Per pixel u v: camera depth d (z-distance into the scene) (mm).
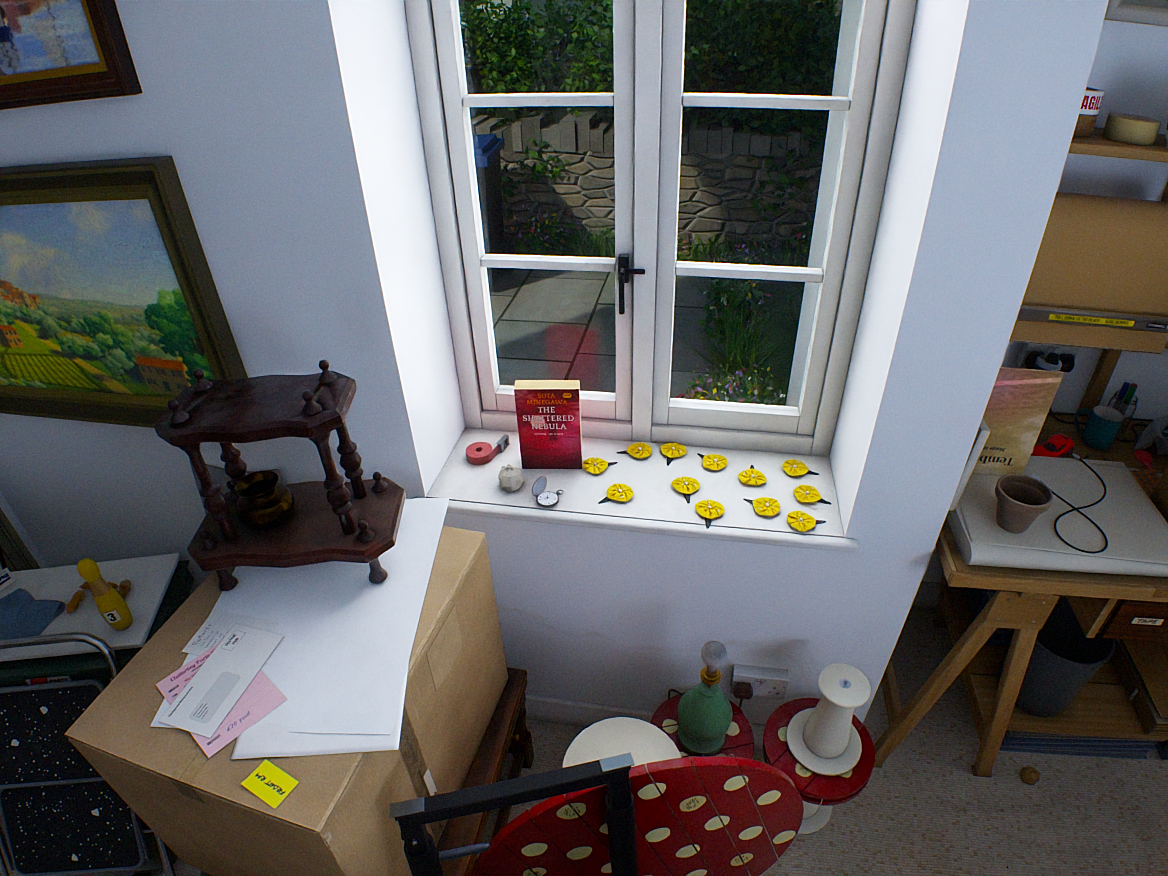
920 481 1344
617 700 1967
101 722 1058
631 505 1570
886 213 1296
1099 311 1422
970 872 1631
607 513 1549
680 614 1699
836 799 1552
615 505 1572
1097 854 1627
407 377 1464
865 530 1441
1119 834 1663
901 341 1182
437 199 1496
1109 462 1570
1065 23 858
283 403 1148
